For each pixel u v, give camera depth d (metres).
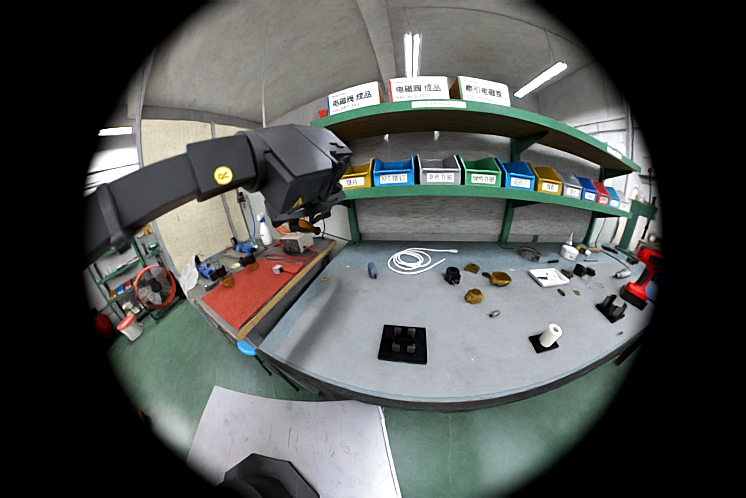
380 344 0.249
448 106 0.280
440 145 0.527
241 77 1.198
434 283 0.423
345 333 0.291
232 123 2.252
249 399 0.171
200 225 0.713
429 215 0.668
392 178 0.421
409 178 0.408
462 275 0.437
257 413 0.147
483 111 0.257
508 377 0.136
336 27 0.839
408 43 0.842
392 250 0.672
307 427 0.148
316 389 0.590
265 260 0.669
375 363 0.223
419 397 0.156
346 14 0.638
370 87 0.324
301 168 0.081
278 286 0.462
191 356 0.558
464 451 0.220
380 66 1.568
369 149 0.606
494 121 0.304
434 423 0.403
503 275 0.357
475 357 0.195
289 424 0.146
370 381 0.191
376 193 0.435
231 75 1.034
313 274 0.777
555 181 0.259
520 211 0.530
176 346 0.558
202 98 1.097
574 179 0.246
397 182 0.422
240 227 1.086
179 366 0.417
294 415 0.166
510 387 0.119
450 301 0.344
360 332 0.293
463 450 0.227
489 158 0.373
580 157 0.265
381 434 0.143
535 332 0.185
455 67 1.596
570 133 0.164
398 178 0.416
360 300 0.390
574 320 0.149
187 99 0.861
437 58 1.457
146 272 0.689
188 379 0.375
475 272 0.429
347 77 2.110
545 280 0.304
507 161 0.465
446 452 0.244
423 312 0.327
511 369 0.146
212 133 0.648
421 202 0.653
